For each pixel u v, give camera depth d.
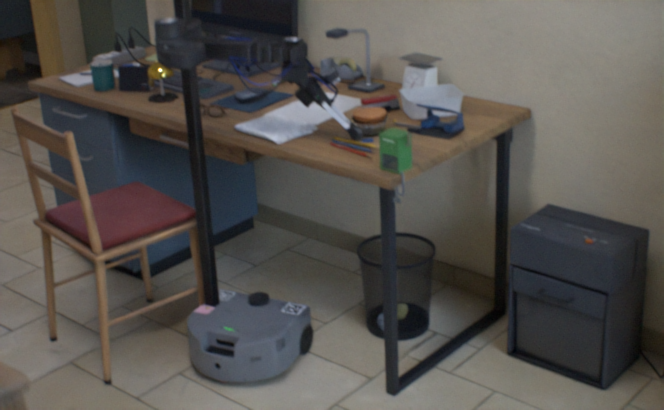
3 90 6.376
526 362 3.254
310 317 3.350
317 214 4.118
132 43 4.032
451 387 3.146
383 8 3.552
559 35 3.131
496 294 3.498
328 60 3.705
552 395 3.081
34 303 3.776
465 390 3.128
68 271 4.006
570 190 3.286
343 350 3.373
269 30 3.714
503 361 3.266
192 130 3.118
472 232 3.613
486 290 3.644
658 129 3.015
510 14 3.222
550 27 3.143
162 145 3.800
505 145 3.271
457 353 3.323
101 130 3.639
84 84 3.729
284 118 3.227
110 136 3.614
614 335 3.034
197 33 2.978
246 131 3.152
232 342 3.192
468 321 3.507
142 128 3.487
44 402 3.176
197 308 3.349
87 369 3.340
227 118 3.306
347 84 3.590
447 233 3.692
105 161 3.686
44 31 6.007
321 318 3.573
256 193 4.248
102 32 6.008
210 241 3.272
